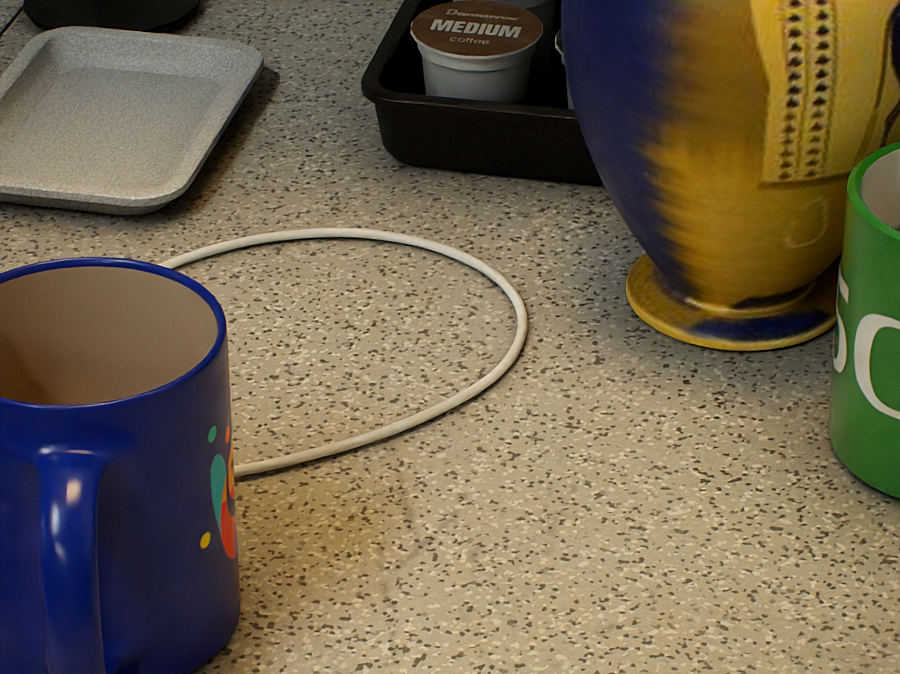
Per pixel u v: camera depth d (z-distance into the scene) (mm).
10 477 724
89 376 797
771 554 825
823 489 855
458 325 939
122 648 751
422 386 906
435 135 1022
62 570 699
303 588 810
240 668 777
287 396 900
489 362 919
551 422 887
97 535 732
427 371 914
